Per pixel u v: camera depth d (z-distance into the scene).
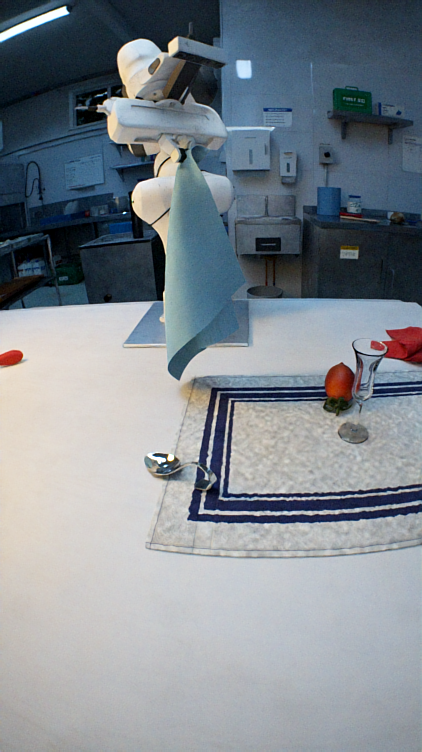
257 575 0.301
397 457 0.441
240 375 0.664
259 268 2.613
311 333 0.839
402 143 2.084
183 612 0.260
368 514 0.359
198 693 0.180
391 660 0.194
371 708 0.152
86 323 0.946
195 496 0.400
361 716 0.147
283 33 1.736
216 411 0.562
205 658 0.214
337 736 0.132
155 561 0.315
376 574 0.287
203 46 0.337
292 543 0.333
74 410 0.567
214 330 0.532
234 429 0.520
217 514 0.374
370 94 1.819
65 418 0.544
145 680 0.188
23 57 2.438
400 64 1.773
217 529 0.354
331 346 0.773
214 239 0.493
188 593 0.281
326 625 0.241
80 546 0.321
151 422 0.542
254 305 1.029
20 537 0.316
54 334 0.882
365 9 1.562
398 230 1.753
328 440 0.487
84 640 0.216
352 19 1.624
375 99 1.940
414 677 0.171
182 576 0.299
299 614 0.256
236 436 0.505
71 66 2.986
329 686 0.181
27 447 0.469
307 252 2.265
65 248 4.518
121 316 0.984
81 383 0.650
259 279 2.655
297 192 2.328
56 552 0.308
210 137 0.466
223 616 0.257
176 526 0.357
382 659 0.197
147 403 0.590
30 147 3.770
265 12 1.649
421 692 0.154
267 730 0.146
